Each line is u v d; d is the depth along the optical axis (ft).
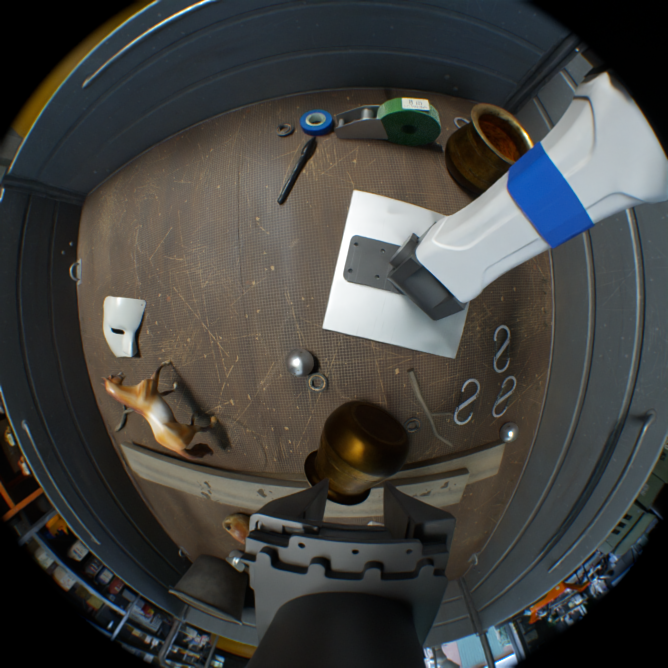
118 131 0.703
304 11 0.320
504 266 0.406
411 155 1.019
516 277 1.077
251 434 1.293
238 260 1.153
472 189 0.952
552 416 1.058
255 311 1.186
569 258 0.865
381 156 1.032
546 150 0.184
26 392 0.586
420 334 1.118
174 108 0.784
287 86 0.896
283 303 1.172
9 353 0.456
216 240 1.143
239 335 1.209
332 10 0.324
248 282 1.166
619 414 0.472
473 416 1.205
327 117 0.950
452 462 1.180
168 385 1.289
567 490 0.708
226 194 1.103
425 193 1.050
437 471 1.193
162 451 1.391
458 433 1.225
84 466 0.999
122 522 1.121
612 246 0.504
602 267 0.610
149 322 1.236
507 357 1.134
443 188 1.038
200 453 1.049
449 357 1.129
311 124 0.966
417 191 1.052
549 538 0.654
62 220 0.929
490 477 1.271
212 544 1.583
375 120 0.830
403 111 0.725
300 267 1.143
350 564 0.177
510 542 1.066
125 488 1.399
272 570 0.165
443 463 1.183
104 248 1.185
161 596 0.868
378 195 1.035
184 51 0.377
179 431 0.953
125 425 1.396
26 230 0.527
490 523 1.359
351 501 0.922
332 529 0.230
